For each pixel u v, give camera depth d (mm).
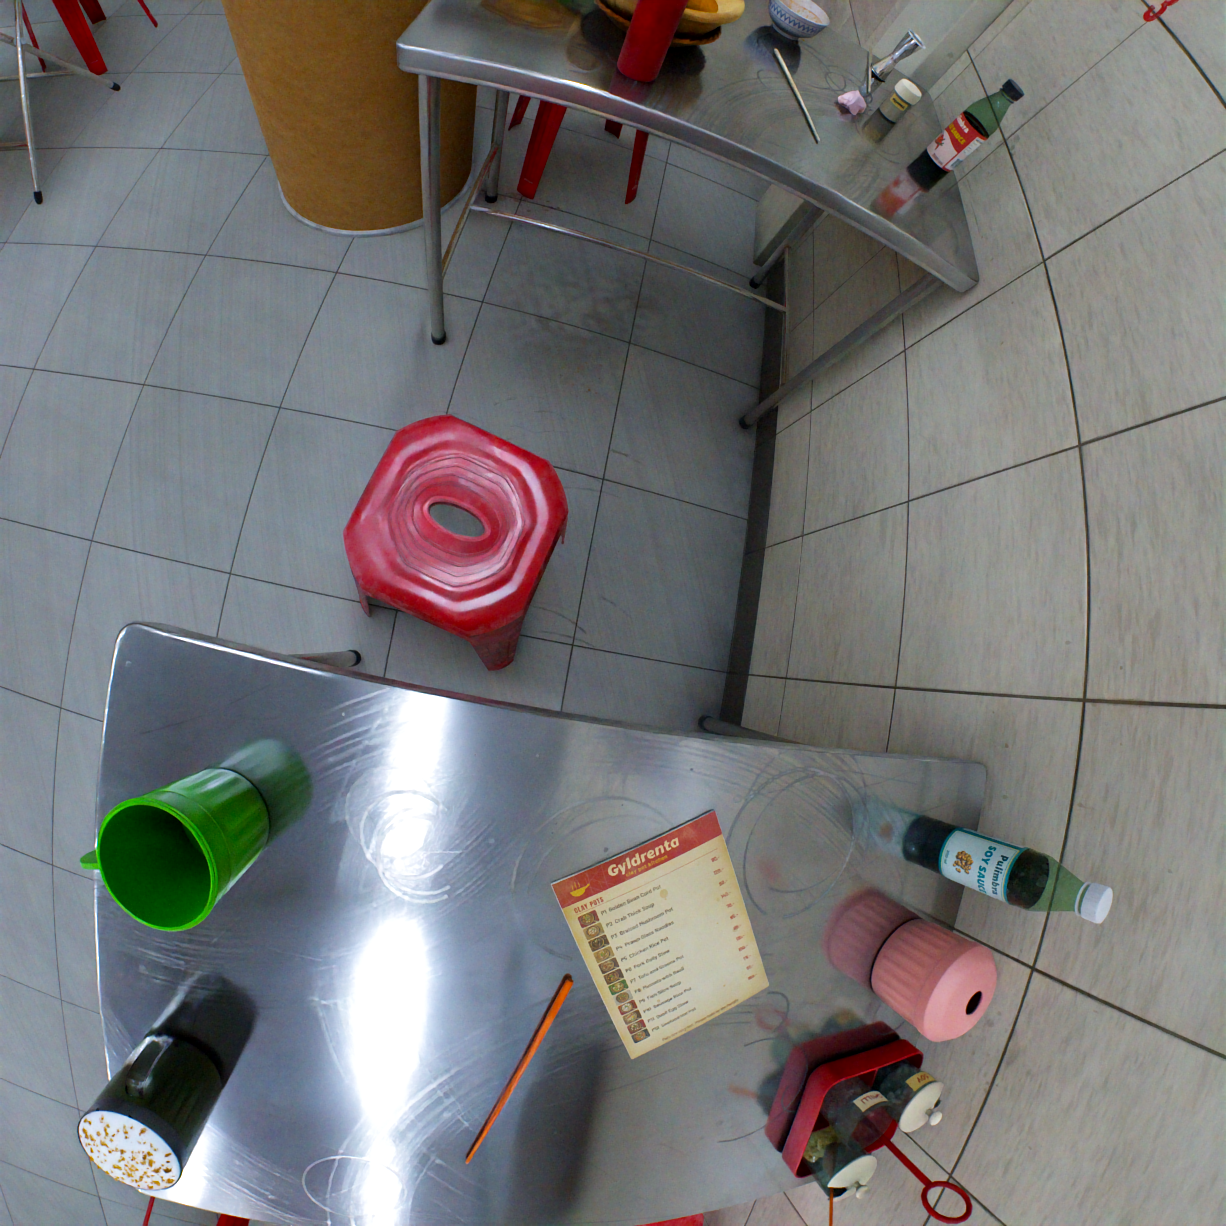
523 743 373
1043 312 513
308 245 1044
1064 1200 223
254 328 996
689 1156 370
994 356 599
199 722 307
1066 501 478
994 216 587
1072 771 416
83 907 756
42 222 805
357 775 337
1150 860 308
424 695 357
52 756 779
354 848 331
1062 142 446
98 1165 154
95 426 867
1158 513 365
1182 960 246
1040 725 468
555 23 451
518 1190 321
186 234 947
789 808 430
